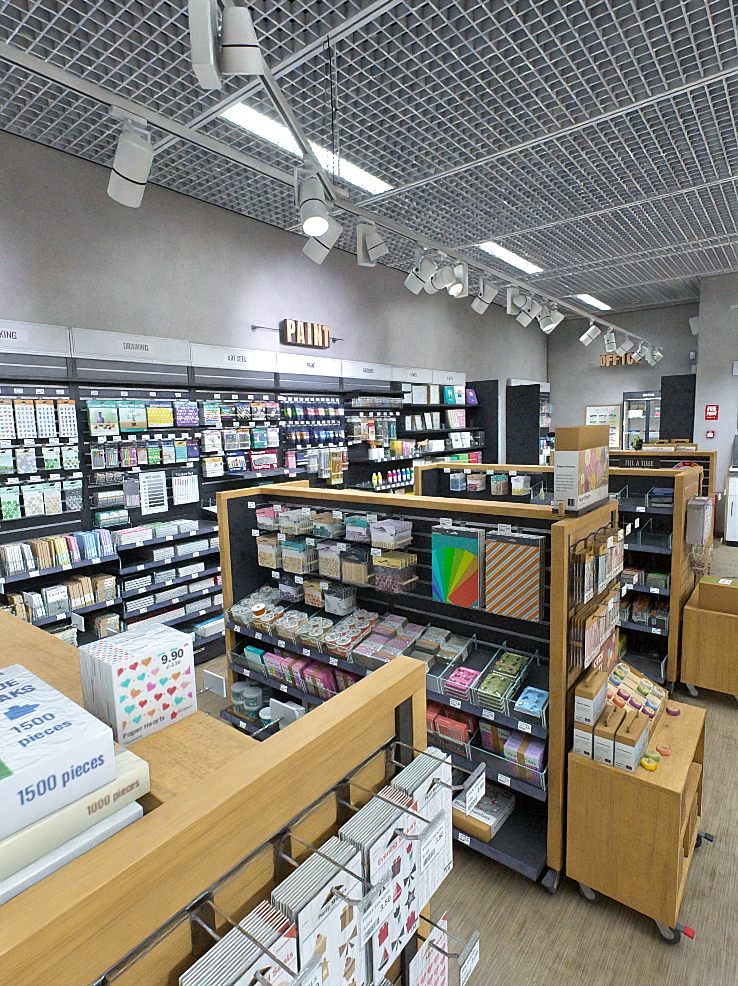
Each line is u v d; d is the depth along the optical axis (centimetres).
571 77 293.0
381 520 261.6
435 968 73.5
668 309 901.3
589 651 185.1
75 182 357.7
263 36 251.5
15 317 334.7
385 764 73.9
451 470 442.5
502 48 264.7
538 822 207.8
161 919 47.4
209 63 126.2
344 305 572.9
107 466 370.9
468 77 285.9
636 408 942.9
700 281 745.7
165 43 255.7
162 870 46.0
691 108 321.9
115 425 369.0
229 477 445.0
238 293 465.2
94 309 371.6
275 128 334.2
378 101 312.1
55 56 264.9
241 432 461.6
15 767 43.8
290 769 57.8
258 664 282.5
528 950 173.4
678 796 163.5
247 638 308.9
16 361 330.3
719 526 737.4
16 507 327.1
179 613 385.9
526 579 209.9
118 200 188.9
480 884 198.6
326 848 58.8
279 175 236.8
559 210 479.2
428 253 585.0
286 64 270.0
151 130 328.3
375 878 59.3
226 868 52.9
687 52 273.4
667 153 381.5
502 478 405.4
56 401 349.3
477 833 199.7
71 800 46.6
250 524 306.2
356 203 443.5
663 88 302.9
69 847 45.6
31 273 340.3
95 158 363.1
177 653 64.5
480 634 234.4
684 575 333.2
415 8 237.1
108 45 257.5
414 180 406.3
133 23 243.0
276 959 44.1
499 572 216.9
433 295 708.7
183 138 202.0
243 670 291.3
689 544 341.1
